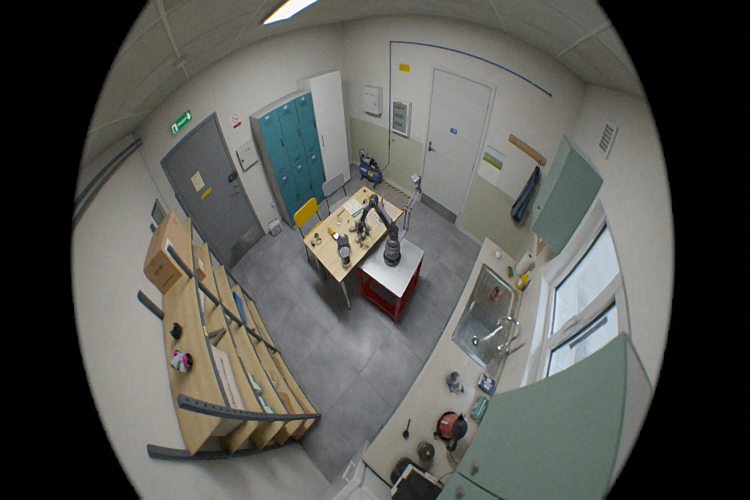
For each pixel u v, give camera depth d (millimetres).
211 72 1210
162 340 603
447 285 2577
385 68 2348
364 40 2209
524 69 1086
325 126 2731
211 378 570
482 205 2524
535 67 969
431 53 1765
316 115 2495
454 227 3150
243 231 2792
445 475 799
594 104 473
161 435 238
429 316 2359
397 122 2775
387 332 2280
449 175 2713
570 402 184
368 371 2039
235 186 2335
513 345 1164
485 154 2078
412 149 2956
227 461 565
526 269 1455
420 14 1446
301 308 2468
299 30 1799
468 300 1469
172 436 305
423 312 2393
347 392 1912
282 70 2019
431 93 2136
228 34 661
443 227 3154
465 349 1261
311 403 1772
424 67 1961
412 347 2165
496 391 1035
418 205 3454
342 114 2862
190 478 244
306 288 2629
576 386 189
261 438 943
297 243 3077
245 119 1985
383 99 2746
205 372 578
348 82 2981
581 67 389
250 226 2881
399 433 998
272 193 2995
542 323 925
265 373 1232
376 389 1926
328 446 1573
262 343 1710
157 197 1117
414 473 640
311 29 1917
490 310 1405
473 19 1025
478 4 605
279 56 1848
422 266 2761
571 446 113
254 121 1941
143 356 365
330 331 2303
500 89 1450
